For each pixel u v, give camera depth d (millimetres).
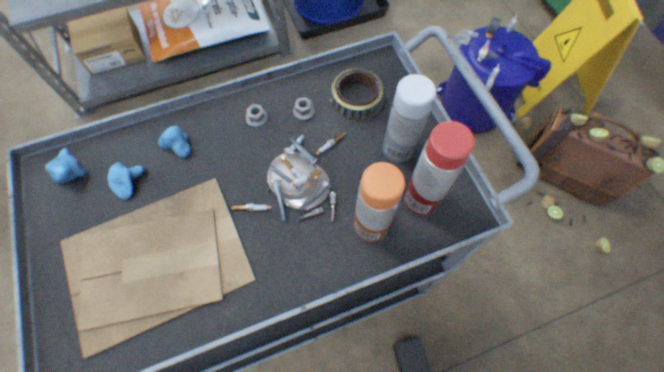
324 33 2139
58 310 707
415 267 1080
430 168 620
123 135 860
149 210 781
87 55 1821
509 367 1466
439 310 1551
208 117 879
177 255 735
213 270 724
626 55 2095
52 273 734
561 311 1550
